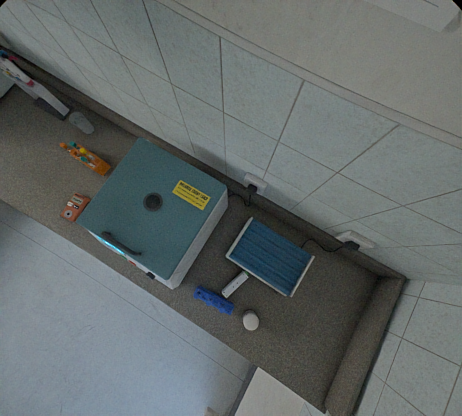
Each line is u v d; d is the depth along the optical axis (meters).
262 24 0.258
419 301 0.654
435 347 0.555
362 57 0.233
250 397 1.349
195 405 1.533
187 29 0.321
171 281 0.624
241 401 1.444
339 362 0.760
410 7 0.184
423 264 0.578
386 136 0.297
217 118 0.483
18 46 0.813
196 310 0.796
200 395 1.544
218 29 0.292
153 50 0.403
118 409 1.535
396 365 0.617
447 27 0.185
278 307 0.796
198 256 0.835
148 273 0.653
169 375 1.569
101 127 0.947
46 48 0.683
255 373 1.467
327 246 0.838
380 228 0.525
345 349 0.768
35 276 1.714
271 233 0.739
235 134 0.502
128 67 0.504
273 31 0.258
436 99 0.234
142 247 0.582
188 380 1.562
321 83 0.277
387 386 0.610
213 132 0.552
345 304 0.796
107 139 0.936
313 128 0.352
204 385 1.555
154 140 0.841
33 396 1.559
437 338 0.562
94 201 0.608
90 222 0.596
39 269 1.724
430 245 0.481
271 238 0.744
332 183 0.463
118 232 0.590
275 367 0.758
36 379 1.578
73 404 1.546
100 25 0.432
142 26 0.368
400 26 0.200
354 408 0.666
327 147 0.374
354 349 0.732
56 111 0.950
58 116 0.946
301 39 0.249
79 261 1.733
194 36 0.324
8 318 1.658
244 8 0.255
